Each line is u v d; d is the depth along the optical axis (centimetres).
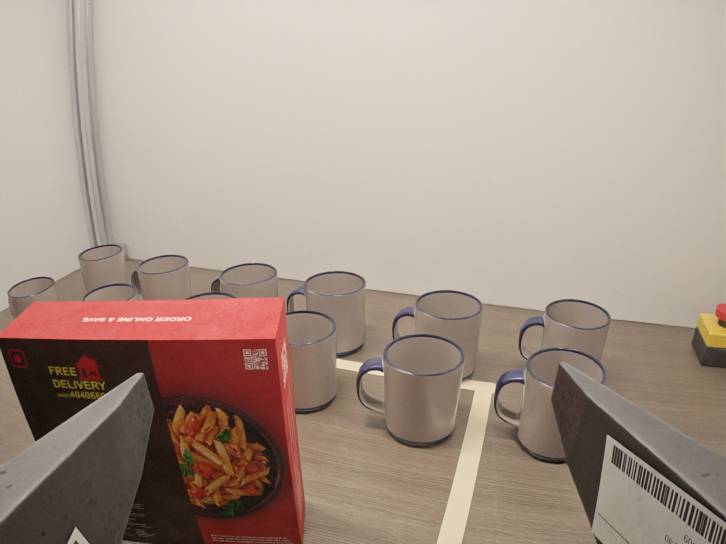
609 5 61.0
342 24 74.7
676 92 62.3
